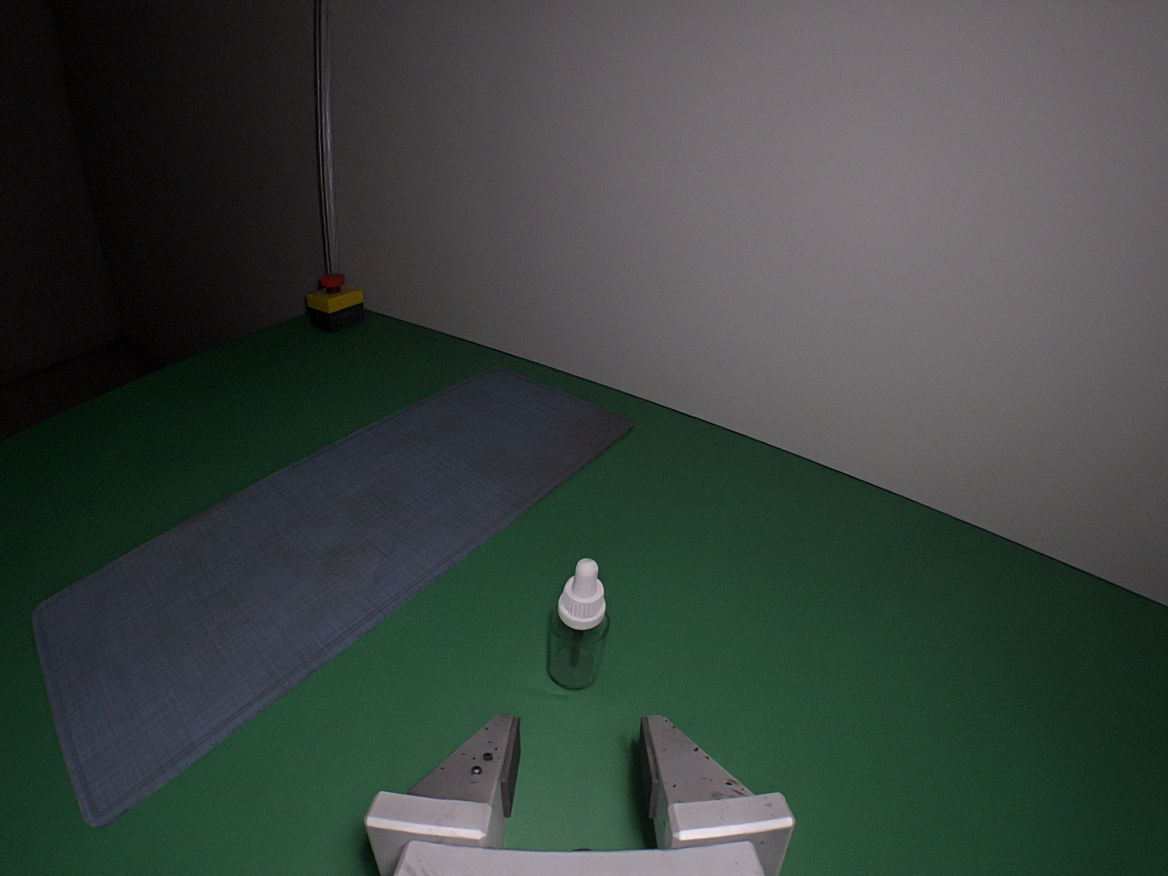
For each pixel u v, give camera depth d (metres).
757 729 0.257
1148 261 0.251
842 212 0.384
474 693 0.266
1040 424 0.358
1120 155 0.232
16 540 0.281
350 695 0.252
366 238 0.714
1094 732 0.230
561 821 0.208
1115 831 0.171
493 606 0.323
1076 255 0.285
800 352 0.467
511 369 0.629
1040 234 0.296
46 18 1.411
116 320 2.522
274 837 0.175
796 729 0.257
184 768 0.189
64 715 0.186
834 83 0.332
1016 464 0.386
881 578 0.367
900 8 0.272
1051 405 0.346
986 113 0.279
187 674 0.233
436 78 0.519
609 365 0.595
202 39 0.835
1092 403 0.322
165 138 1.143
